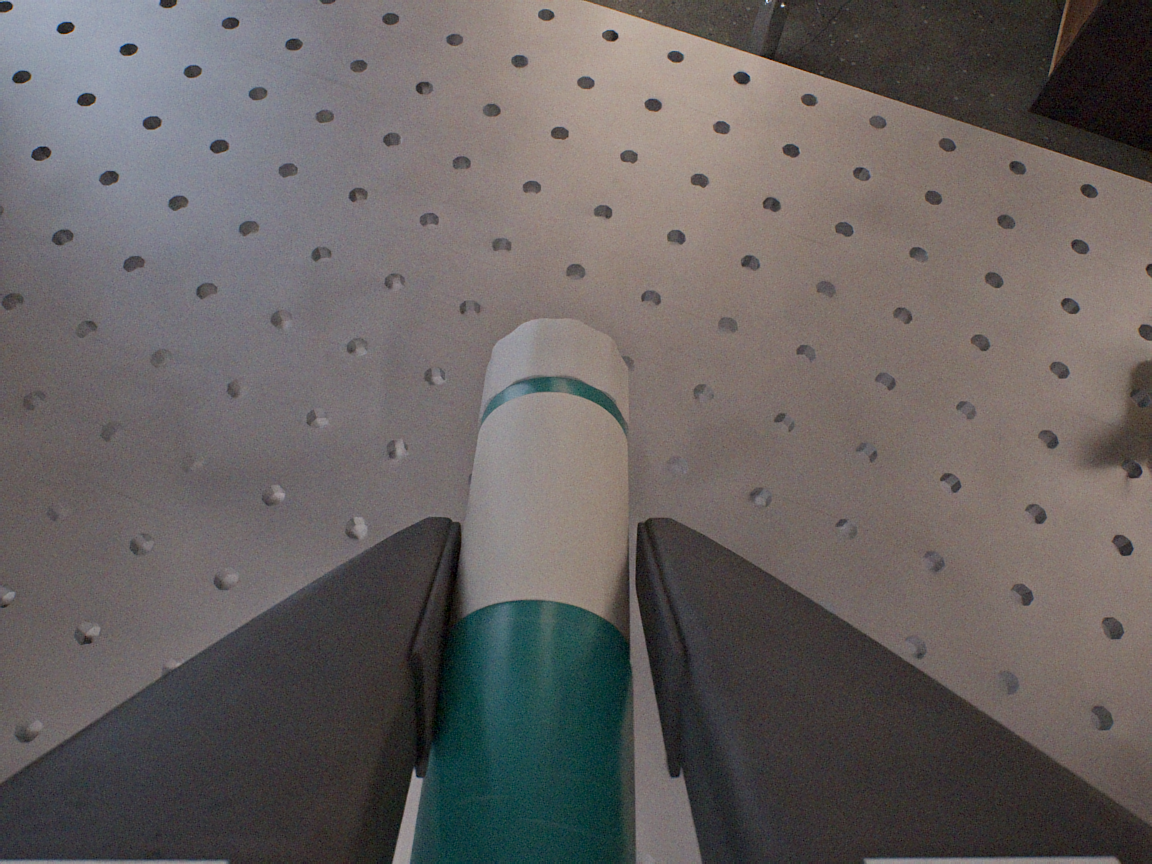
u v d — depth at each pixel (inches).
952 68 75.21
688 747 3.78
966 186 25.16
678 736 4.04
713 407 21.80
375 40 26.21
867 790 2.95
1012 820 2.80
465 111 25.27
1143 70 67.26
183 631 18.88
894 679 3.66
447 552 5.09
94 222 23.02
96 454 20.41
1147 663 19.75
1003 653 19.67
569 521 4.97
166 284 22.38
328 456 20.71
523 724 4.07
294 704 3.44
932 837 2.72
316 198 23.73
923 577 20.29
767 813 2.88
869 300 23.36
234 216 23.34
